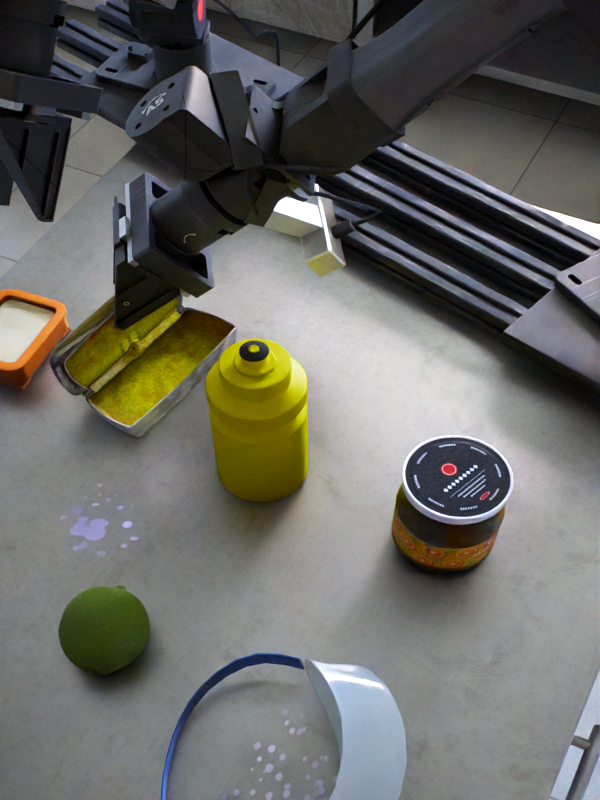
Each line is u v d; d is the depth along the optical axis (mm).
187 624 812
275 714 768
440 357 978
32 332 954
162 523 867
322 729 762
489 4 653
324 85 763
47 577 836
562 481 894
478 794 734
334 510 876
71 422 930
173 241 835
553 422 933
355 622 813
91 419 932
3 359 934
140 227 829
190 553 850
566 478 896
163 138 753
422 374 966
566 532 864
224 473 859
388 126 735
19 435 921
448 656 797
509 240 1075
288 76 1184
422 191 1114
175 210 823
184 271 834
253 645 801
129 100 1156
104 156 2472
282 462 828
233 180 798
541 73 2323
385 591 830
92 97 691
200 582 834
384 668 790
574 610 821
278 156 775
